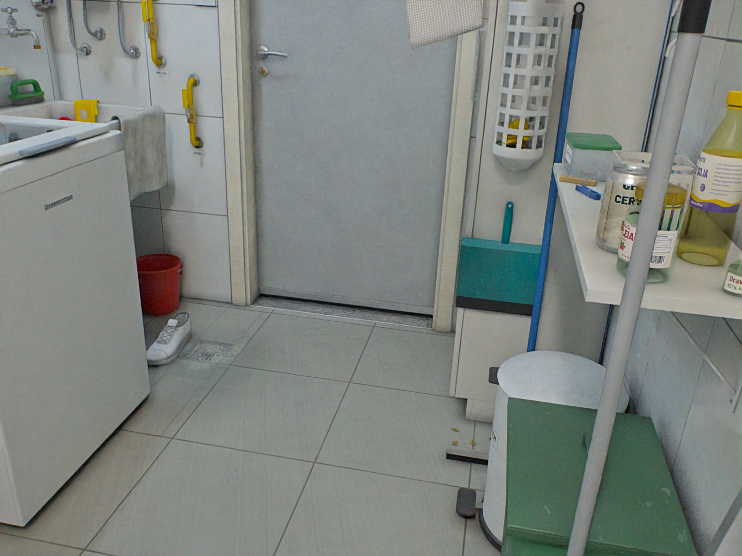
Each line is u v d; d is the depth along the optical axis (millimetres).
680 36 622
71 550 1567
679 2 1451
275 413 2116
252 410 2126
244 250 2746
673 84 637
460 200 2463
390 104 2494
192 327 2640
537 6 1506
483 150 1787
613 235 942
